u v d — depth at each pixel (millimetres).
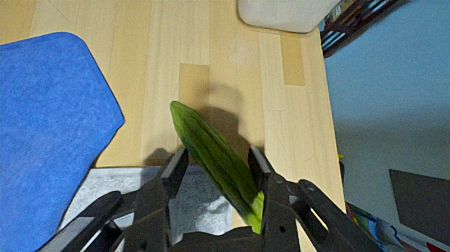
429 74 606
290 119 150
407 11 673
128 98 117
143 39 127
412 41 657
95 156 99
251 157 103
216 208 115
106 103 110
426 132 615
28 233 78
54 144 93
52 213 83
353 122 937
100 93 110
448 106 557
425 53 617
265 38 160
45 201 82
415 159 649
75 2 119
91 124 103
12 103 97
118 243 53
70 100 105
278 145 141
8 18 106
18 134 95
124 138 111
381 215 783
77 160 91
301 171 142
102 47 118
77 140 96
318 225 62
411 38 660
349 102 964
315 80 167
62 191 85
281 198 58
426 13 613
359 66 897
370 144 836
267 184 72
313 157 148
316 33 180
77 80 108
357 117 911
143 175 107
